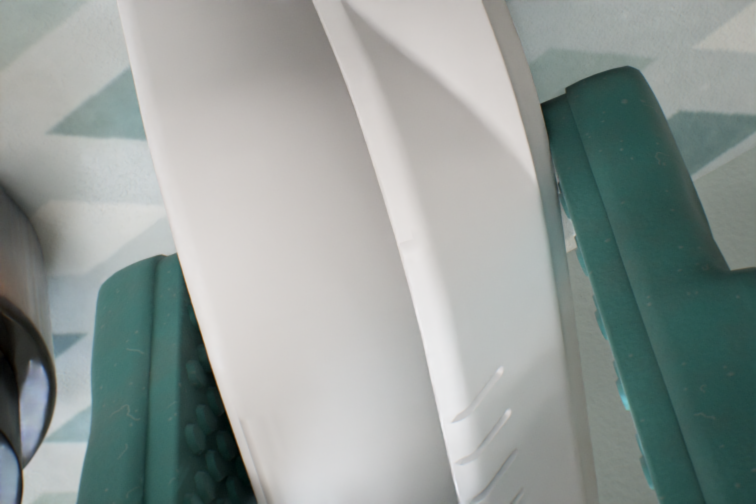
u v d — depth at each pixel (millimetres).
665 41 277
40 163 258
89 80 251
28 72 247
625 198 138
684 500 112
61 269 272
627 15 272
